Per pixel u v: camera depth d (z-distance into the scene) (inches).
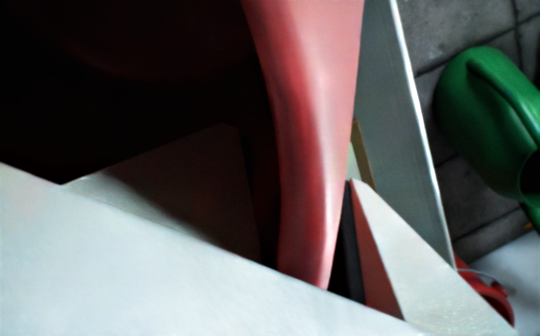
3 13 7.53
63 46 7.59
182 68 7.41
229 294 2.29
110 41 7.48
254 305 2.30
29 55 7.49
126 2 7.28
